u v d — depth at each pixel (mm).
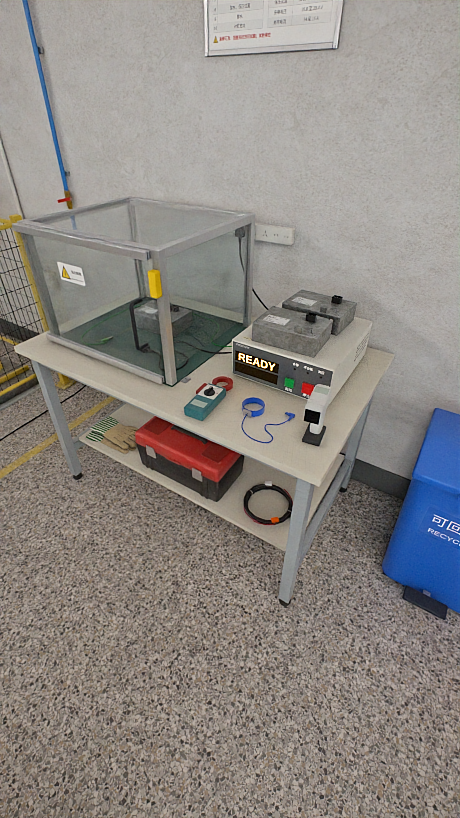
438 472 1123
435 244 1204
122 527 1659
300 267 1478
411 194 1172
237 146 1376
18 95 1789
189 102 1388
